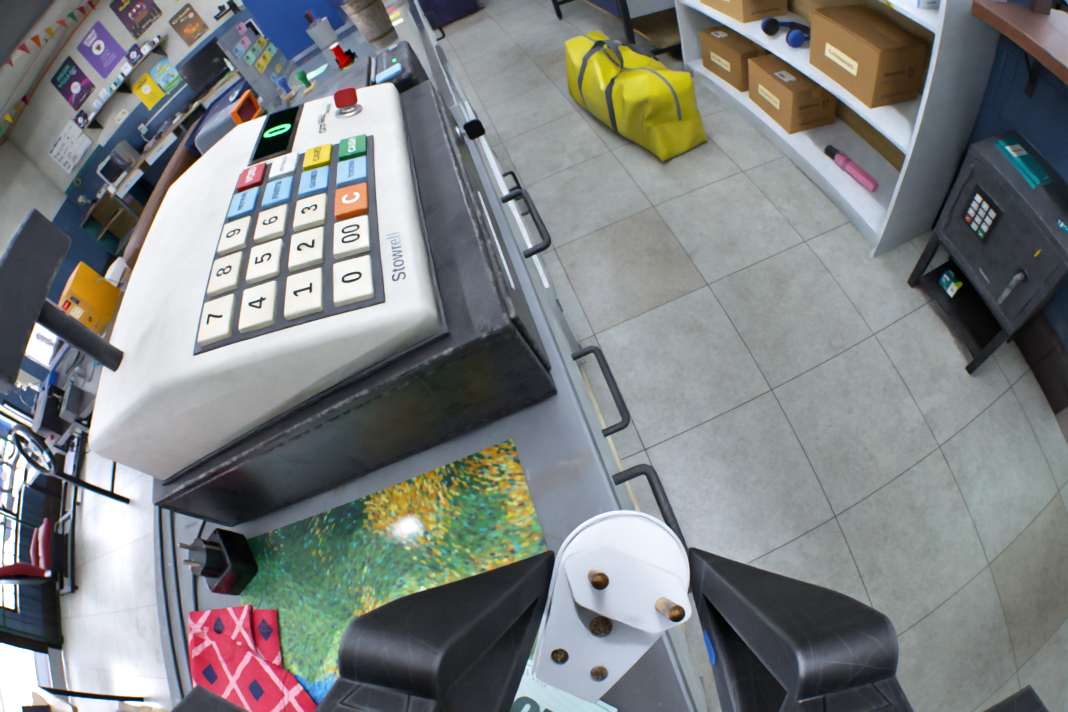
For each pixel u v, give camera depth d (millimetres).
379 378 254
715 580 98
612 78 1567
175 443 247
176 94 3043
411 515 322
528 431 328
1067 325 661
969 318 977
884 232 1114
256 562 344
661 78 1419
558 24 2577
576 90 1934
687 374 1277
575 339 1189
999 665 570
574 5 2700
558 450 315
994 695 531
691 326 1337
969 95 668
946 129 770
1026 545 686
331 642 291
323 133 339
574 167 1801
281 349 218
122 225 3826
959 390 964
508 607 92
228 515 339
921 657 708
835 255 1282
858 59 867
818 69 1068
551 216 1707
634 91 1488
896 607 804
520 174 1879
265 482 306
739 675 82
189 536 388
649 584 103
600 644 110
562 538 287
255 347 215
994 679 557
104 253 3666
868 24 826
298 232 263
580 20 2527
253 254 246
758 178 1507
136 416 210
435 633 68
